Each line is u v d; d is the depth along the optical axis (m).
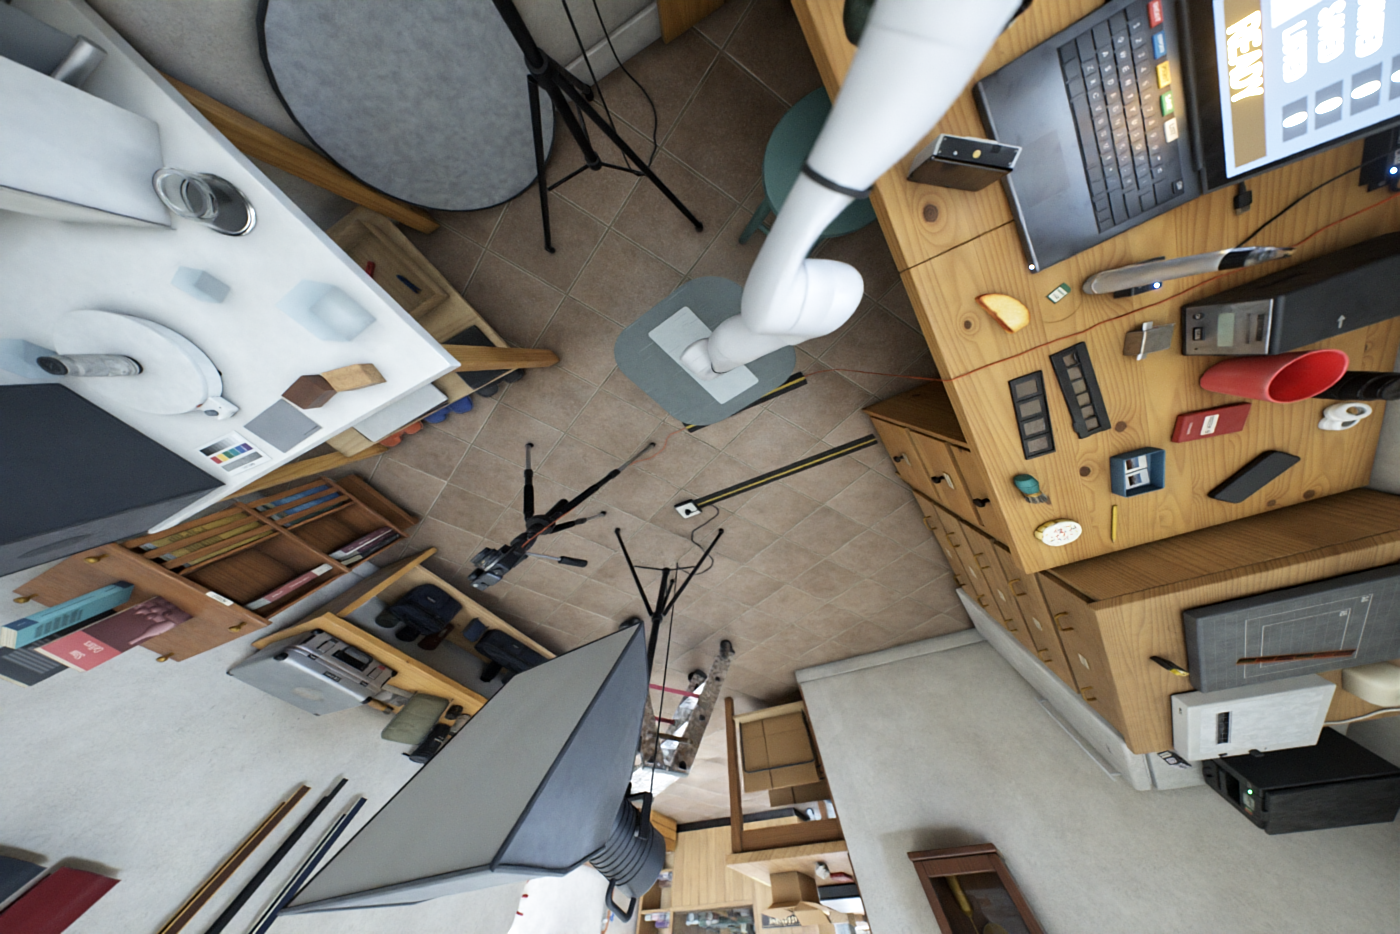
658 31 0.902
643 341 1.021
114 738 1.051
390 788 1.462
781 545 1.766
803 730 2.132
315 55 0.634
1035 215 0.514
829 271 0.325
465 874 0.403
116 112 0.487
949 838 1.369
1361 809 0.962
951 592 1.908
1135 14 0.417
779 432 1.464
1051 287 0.572
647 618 2.057
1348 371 0.593
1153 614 0.755
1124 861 1.164
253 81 0.652
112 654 0.898
